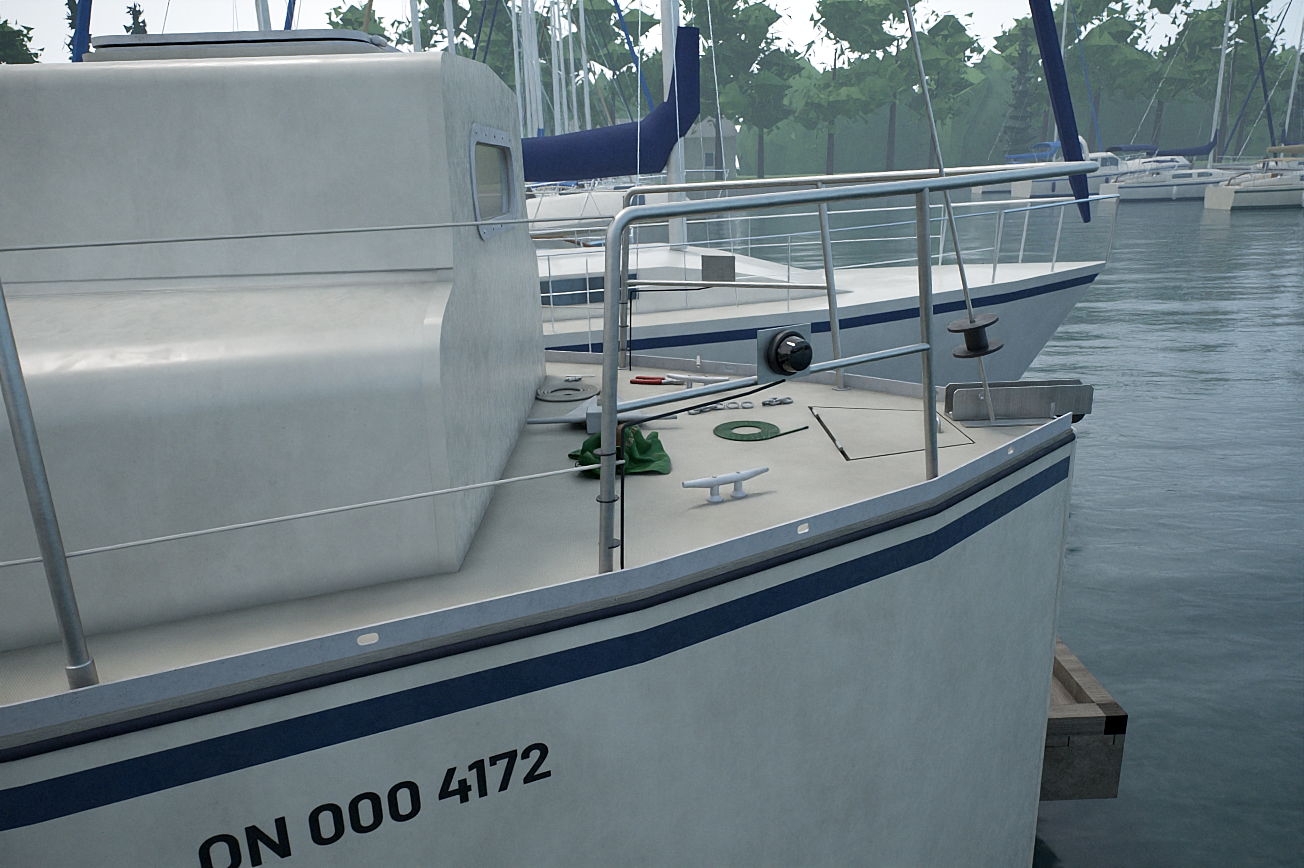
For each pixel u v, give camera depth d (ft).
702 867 5.531
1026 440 6.871
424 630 4.371
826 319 23.449
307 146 5.182
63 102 5.111
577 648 4.716
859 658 5.895
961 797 7.191
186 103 5.124
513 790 4.767
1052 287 26.536
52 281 5.234
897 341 24.708
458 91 5.609
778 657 5.478
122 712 3.854
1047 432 7.127
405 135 5.179
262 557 4.734
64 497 4.348
